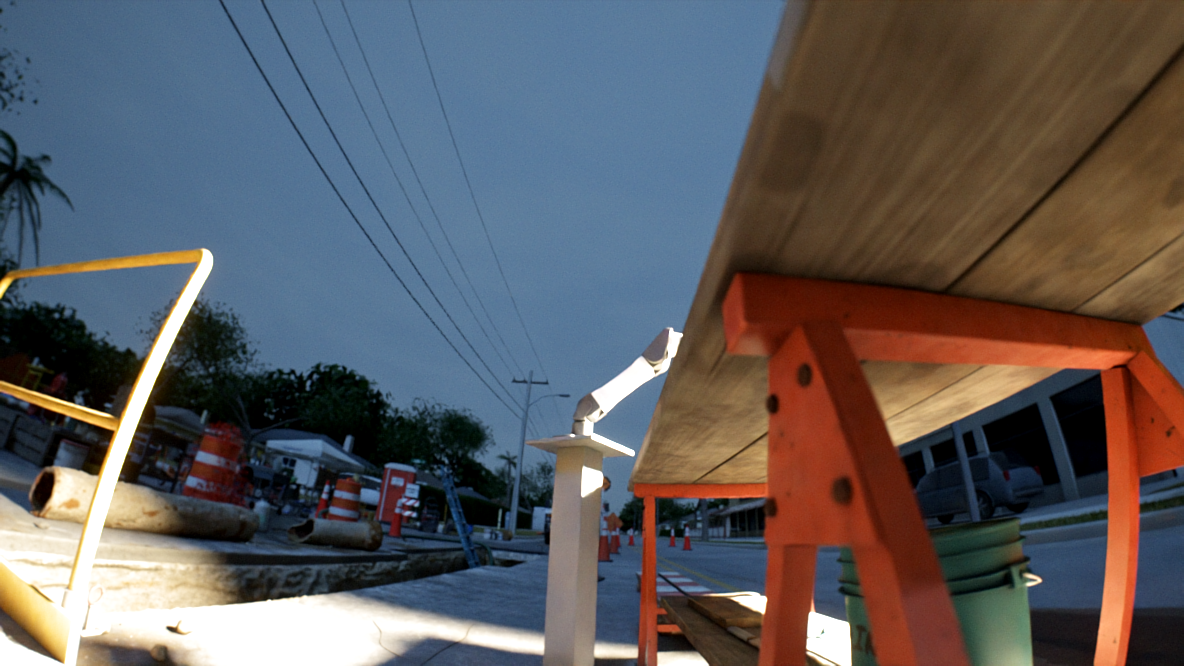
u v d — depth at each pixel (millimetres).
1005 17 105
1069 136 144
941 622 125
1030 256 239
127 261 759
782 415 283
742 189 239
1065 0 88
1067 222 199
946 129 164
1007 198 195
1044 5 94
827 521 202
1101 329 296
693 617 1013
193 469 2950
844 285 291
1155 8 71
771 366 311
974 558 290
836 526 192
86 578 382
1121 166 147
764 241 262
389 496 11932
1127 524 268
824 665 529
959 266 263
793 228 248
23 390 519
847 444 194
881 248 256
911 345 287
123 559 1094
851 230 244
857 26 128
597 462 1100
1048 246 225
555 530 987
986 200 200
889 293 291
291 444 12264
